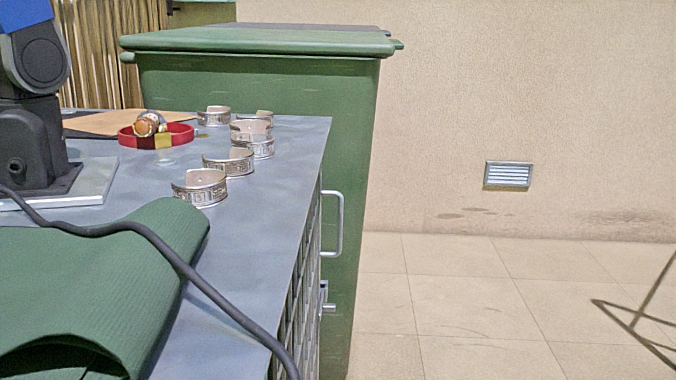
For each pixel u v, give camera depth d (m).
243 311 0.340
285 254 0.420
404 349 1.585
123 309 0.276
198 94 1.107
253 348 0.304
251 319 0.332
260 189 0.565
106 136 0.752
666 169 2.263
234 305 0.347
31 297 0.319
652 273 2.090
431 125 2.243
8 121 0.480
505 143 2.255
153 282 0.312
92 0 1.198
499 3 2.072
